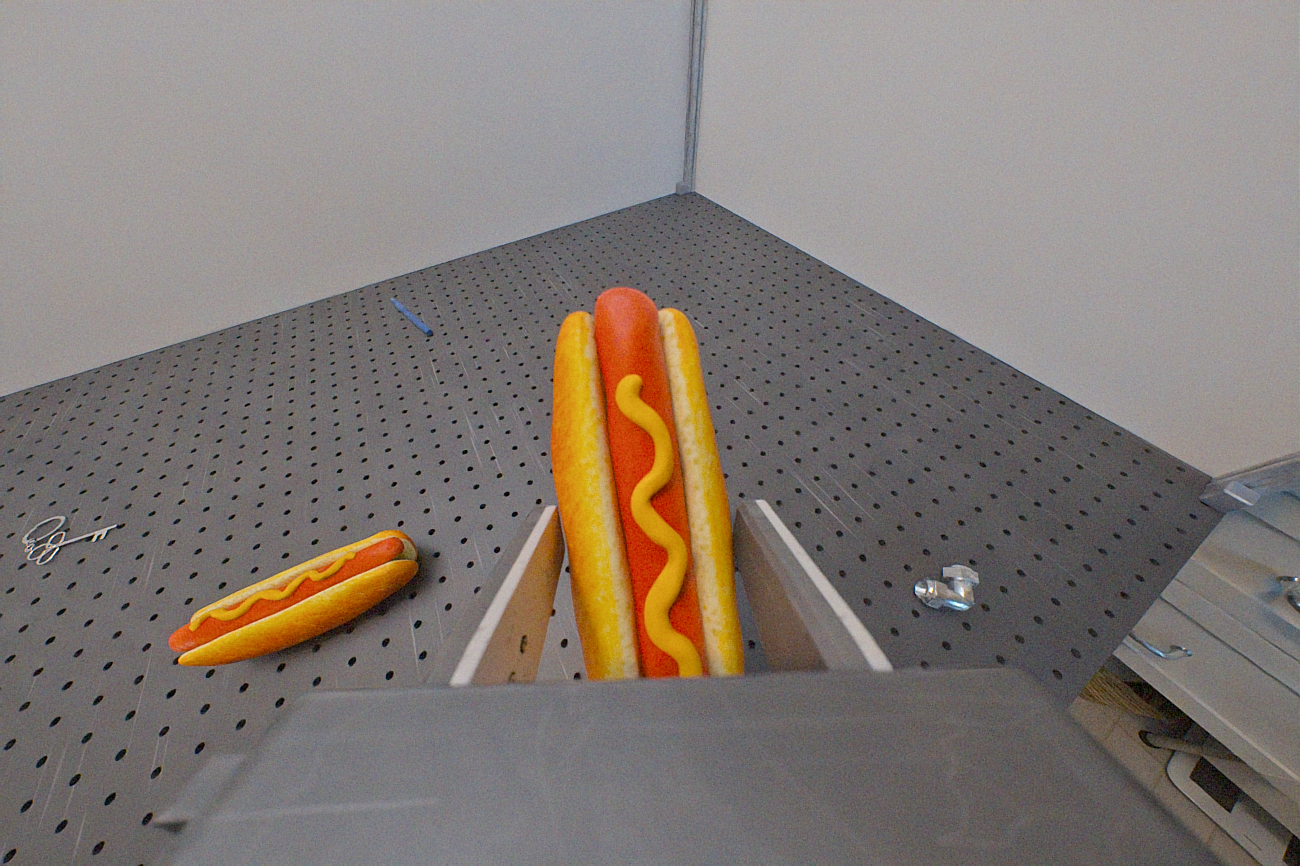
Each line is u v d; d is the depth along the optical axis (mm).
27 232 353
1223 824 689
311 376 421
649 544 86
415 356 434
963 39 303
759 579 82
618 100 531
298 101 381
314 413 385
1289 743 498
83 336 423
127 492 335
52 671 249
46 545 304
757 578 83
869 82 373
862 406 356
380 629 256
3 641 262
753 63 472
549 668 237
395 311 493
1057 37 263
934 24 314
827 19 379
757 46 457
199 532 308
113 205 368
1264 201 225
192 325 466
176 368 441
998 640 235
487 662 54
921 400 357
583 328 87
